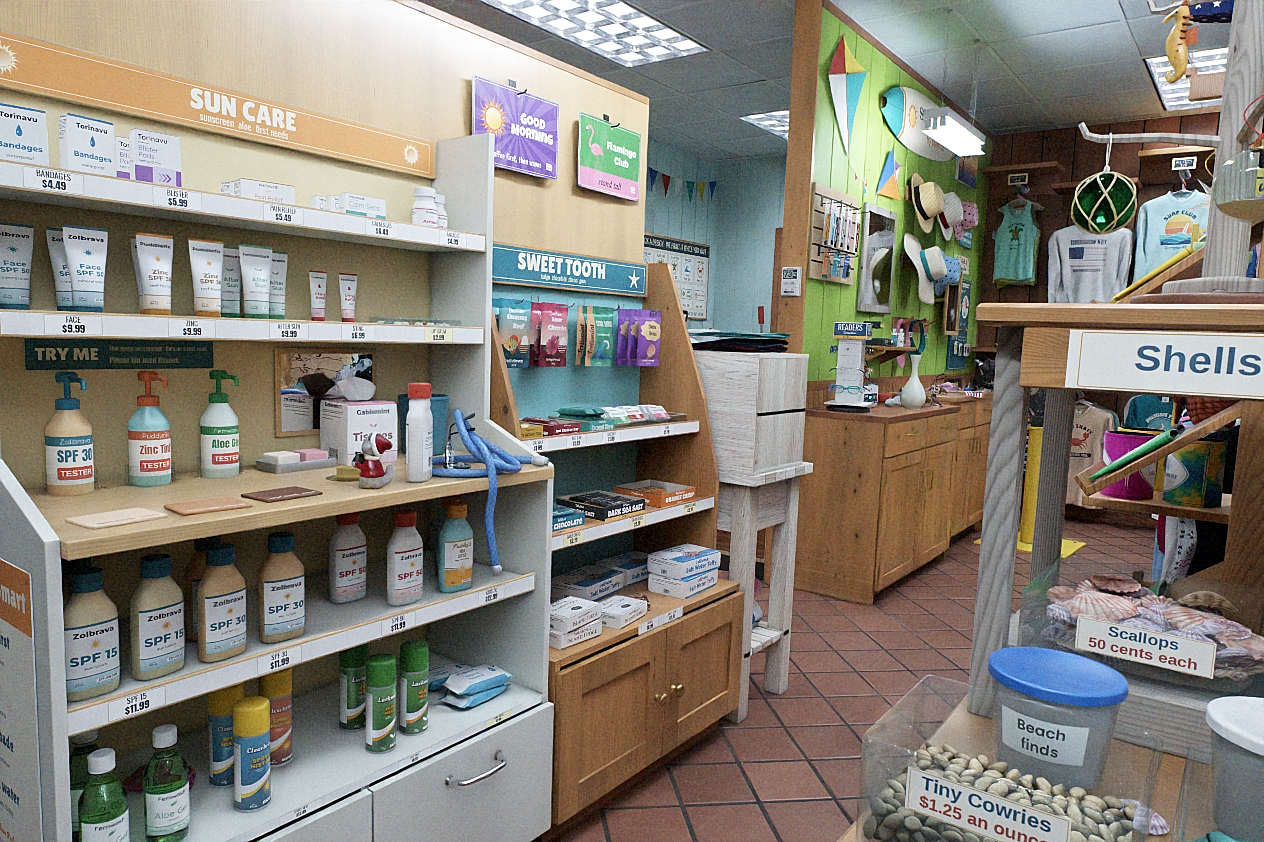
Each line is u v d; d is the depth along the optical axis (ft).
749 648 8.581
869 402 13.139
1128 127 18.482
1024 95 16.935
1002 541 2.642
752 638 8.929
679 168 23.020
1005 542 2.637
